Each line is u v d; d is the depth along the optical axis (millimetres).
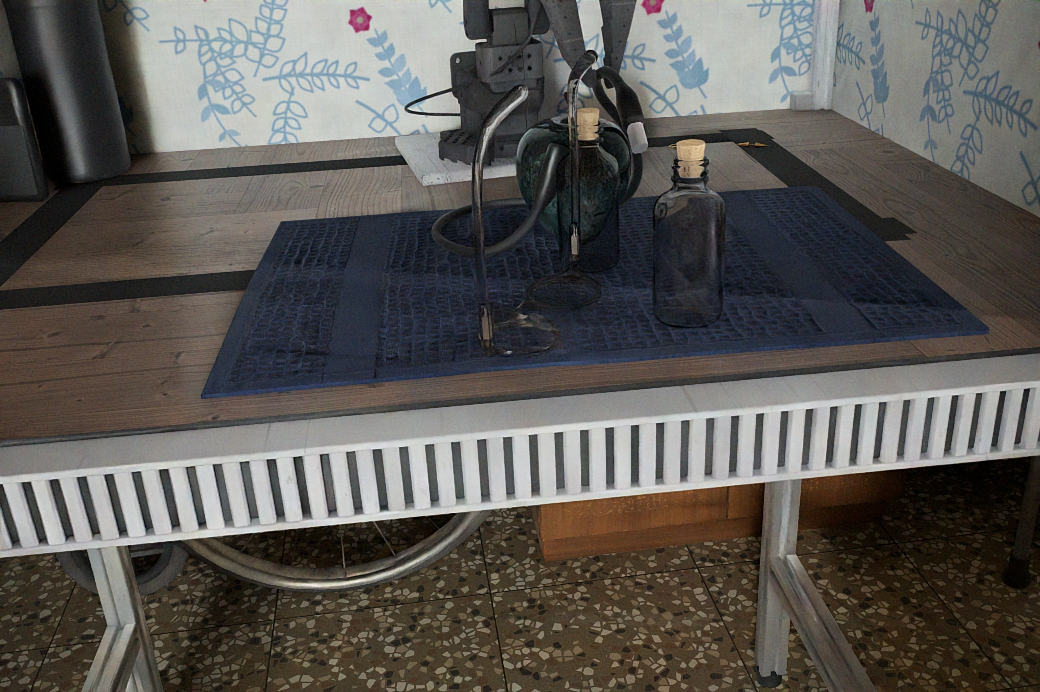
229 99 1026
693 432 499
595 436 494
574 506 1554
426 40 1023
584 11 1027
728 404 500
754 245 692
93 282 694
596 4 1026
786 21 1053
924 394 503
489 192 849
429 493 501
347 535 1740
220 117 1032
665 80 1065
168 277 695
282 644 1496
